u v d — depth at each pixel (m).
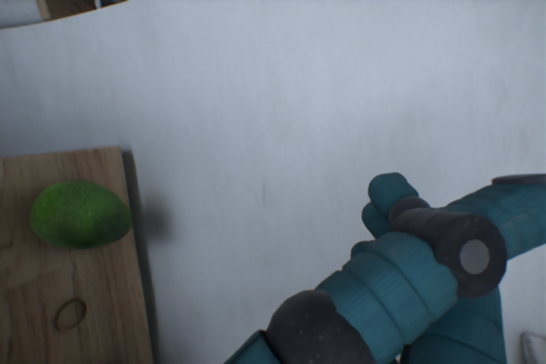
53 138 0.516
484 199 0.075
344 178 0.335
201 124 0.398
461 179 0.292
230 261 0.416
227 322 0.435
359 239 0.340
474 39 0.271
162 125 0.423
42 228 0.311
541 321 0.289
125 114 0.446
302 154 0.350
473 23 0.270
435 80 0.287
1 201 0.320
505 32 0.263
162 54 0.404
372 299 0.062
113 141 0.464
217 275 0.428
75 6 0.586
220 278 0.427
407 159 0.308
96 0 0.611
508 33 0.263
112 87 0.447
